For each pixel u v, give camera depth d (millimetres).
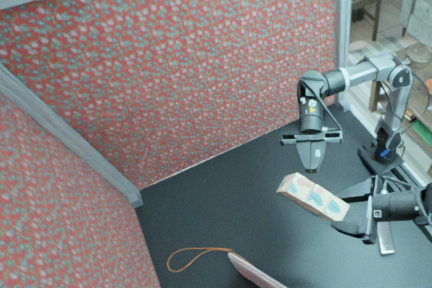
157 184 1203
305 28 1026
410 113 2250
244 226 1106
